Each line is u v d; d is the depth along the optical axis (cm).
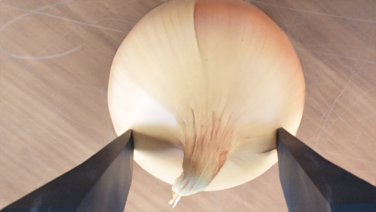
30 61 35.0
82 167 24.9
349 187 22.6
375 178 37.1
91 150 36.6
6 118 36.0
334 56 34.8
